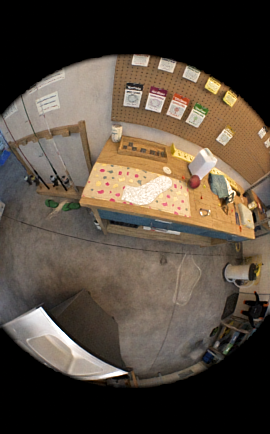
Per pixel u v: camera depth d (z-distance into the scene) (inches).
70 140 25.85
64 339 9.74
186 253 53.47
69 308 19.54
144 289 45.48
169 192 20.04
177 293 46.25
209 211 20.11
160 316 41.23
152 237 43.94
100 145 28.73
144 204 18.32
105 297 42.03
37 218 47.86
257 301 19.33
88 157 32.19
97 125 21.53
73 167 39.16
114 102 14.36
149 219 21.15
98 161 20.34
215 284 49.35
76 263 45.04
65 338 9.93
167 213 18.64
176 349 31.70
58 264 43.26
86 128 22.21
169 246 53.47
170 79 6.65
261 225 21.67
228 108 6.92
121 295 43.34
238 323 27.57
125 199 17.90
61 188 51.28
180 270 50.25
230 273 46.32
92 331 18.06
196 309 43.36
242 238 24.40
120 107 15.74
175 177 21.74
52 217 49.57
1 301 21.49
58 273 41.87
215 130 14.83
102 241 49.99
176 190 20.52
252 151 12.58
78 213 52.33
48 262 42.47
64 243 46.87
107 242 50.17
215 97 6.34
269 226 23.79
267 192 21.18
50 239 46.12
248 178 22.39
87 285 42.65
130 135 24.62
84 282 42.88
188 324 39.63
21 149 23.39
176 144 24.56
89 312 25.72
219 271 52.40
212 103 8.33
